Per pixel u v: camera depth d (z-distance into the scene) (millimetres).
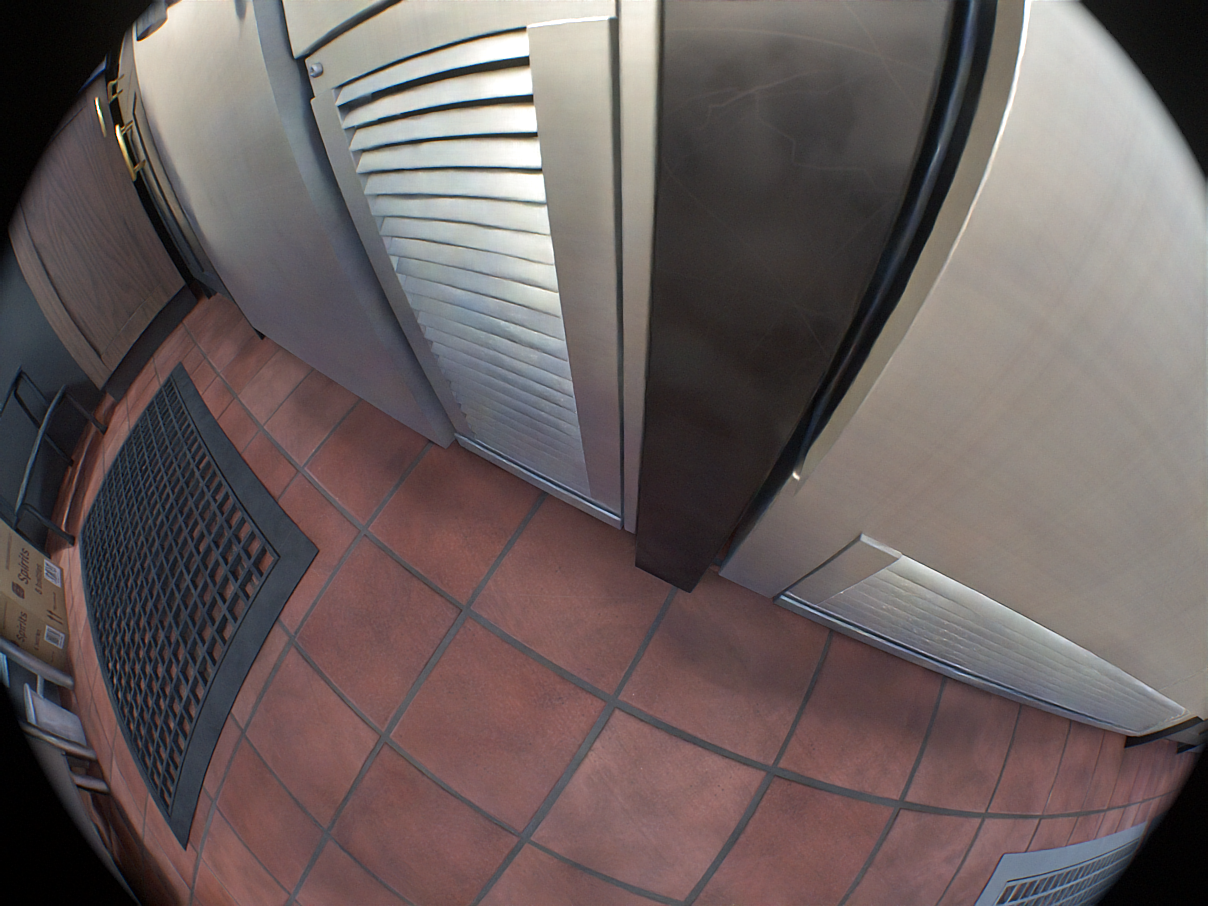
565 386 220
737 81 56
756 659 318
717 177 78
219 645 297
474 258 170
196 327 675
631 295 140
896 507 131
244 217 207
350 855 200
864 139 53
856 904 166
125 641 256
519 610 346
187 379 550
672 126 72
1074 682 151
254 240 233
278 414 477
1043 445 73
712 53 52
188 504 397
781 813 241
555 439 274
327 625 328
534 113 98
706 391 141
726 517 206
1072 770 159
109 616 264
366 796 240
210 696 253
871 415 108
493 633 335
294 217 174
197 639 286
